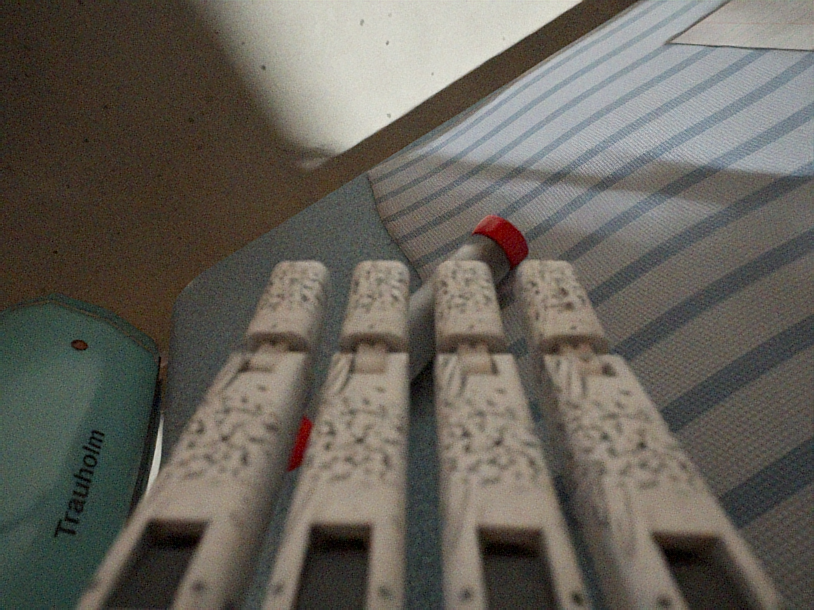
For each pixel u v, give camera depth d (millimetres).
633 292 155
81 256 356
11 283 351
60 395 204
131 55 300
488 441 68
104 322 253
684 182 178
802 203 151
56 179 324
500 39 368
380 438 69
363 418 73
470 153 263
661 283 152
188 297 293
